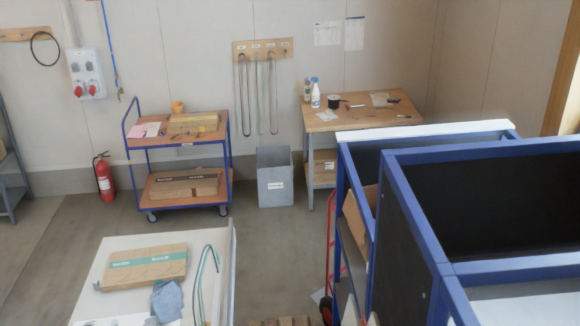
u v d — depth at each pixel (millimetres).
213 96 4690
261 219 4546
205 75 4588
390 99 4479
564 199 1647
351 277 2229
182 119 4410
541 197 1637
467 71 4061
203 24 4367
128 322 2352
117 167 4977
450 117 4477
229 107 4754
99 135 4799
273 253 4131
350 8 4387
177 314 2373
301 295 3705
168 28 4363
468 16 3989
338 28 4461
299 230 4378
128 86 4587
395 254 1423
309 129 4139
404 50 4603
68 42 4361
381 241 1591
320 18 4411
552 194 1634
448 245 1707
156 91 4628
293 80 4669
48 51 4386
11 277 4041
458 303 987
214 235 2895
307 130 4143
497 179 1591
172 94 4653
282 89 4703
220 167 4993
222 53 4501
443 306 1097
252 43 4455
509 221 1675
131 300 2479
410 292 1290
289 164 4951
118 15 4281
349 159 2231
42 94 4568
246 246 4226
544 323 1456
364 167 2495
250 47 4471
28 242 4429
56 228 4589
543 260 1080
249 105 4758
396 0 4381
